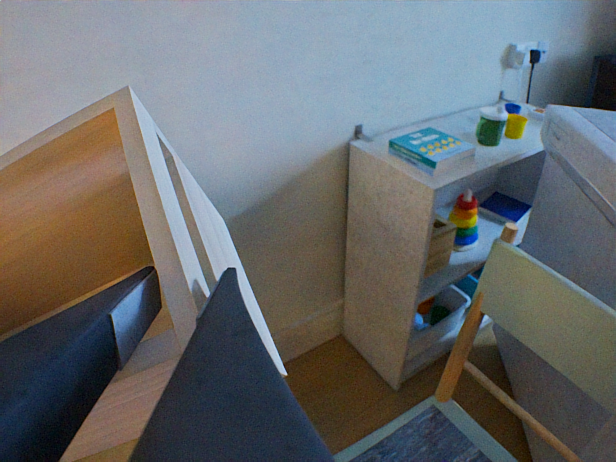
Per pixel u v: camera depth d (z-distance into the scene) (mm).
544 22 1340
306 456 62
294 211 1129
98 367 107
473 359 1382
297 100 967
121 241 268
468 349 688
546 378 984
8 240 216
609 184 712
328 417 1233
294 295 1295
